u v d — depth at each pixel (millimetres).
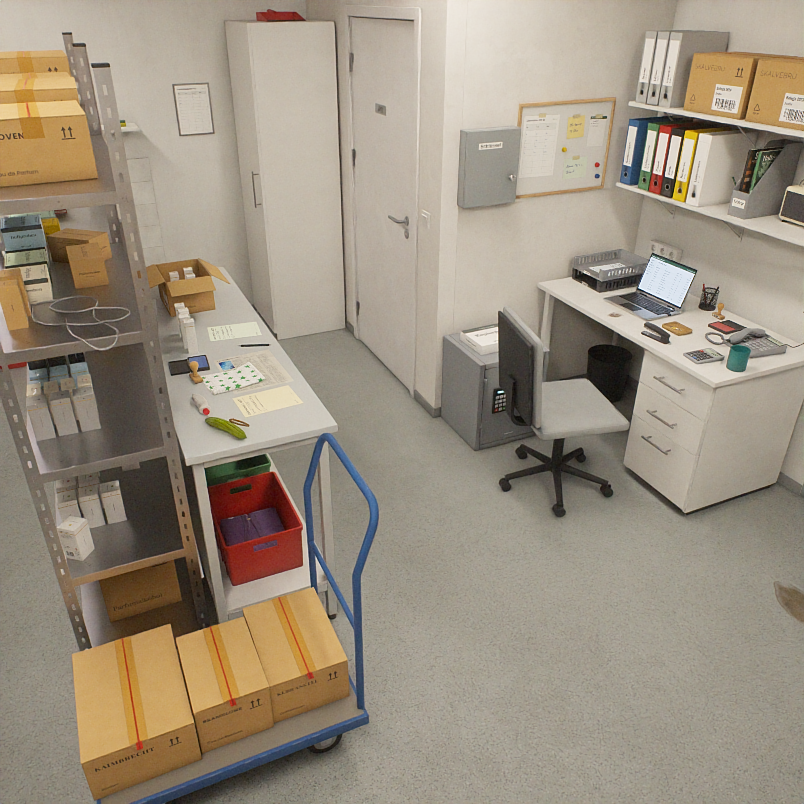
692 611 2852
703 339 3335
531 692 2522
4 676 2584
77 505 2375
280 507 2977
